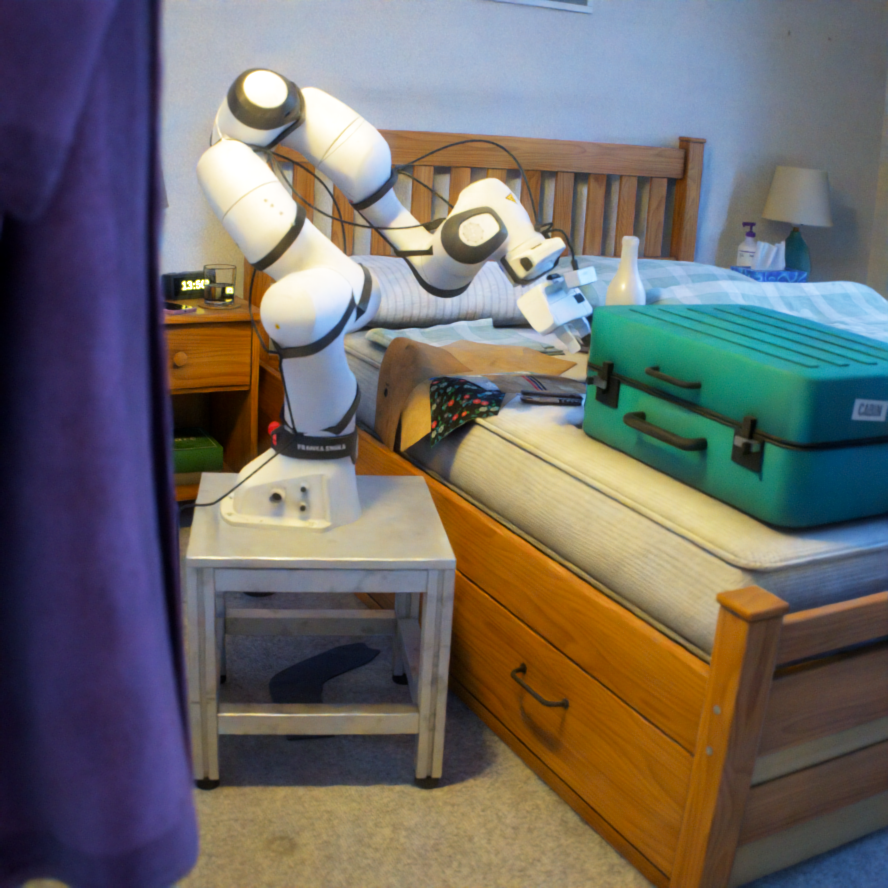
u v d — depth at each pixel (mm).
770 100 3658
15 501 631
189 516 2877
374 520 1797
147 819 663
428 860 1586
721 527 1521
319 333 1633
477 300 2695
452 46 3102
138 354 656
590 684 1656
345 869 1552
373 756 1853
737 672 1345
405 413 2237
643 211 3545
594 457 1798
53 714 647
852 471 1511
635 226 3547
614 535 1672
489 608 1920
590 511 1727
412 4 3013
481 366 2342
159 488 728
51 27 497
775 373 1471
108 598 634
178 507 2935
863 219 4001
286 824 1647
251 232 1679
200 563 1607
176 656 766
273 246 1684
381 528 1764
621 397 1788
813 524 1503
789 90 3684
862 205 3980
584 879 1557
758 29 3558
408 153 3070
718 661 1377
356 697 2043
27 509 625
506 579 1860
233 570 1620
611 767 1619
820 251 3941
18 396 611
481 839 1644
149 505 685
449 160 3131
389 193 1883
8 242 591
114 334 625
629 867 1588
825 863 1596
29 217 507
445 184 3213
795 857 1559
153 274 672
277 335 1628
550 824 1690
